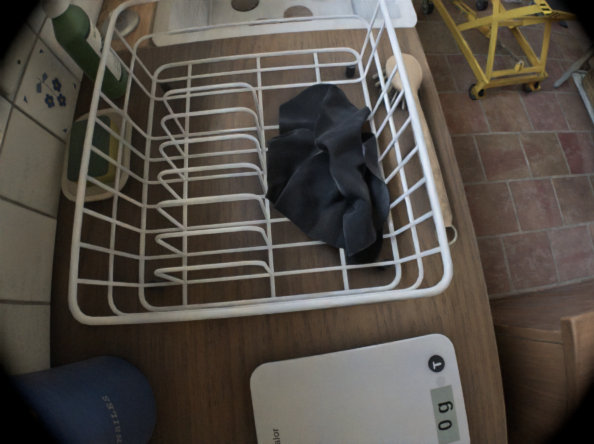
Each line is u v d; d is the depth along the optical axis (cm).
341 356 29.8
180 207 35.8
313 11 73.1
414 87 36.1
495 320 61.1
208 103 39.8
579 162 137.0
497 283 121.0
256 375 29.2
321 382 29.1
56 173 35.4
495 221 128.4
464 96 146.3
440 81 148.6
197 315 20.7
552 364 40.8
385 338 31.9
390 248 34.6
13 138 28.2
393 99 38.9
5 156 27.1
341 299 21.1
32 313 29.0
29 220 30.3
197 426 29.3
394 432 27.7
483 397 30.0
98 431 19.9
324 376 29.2
